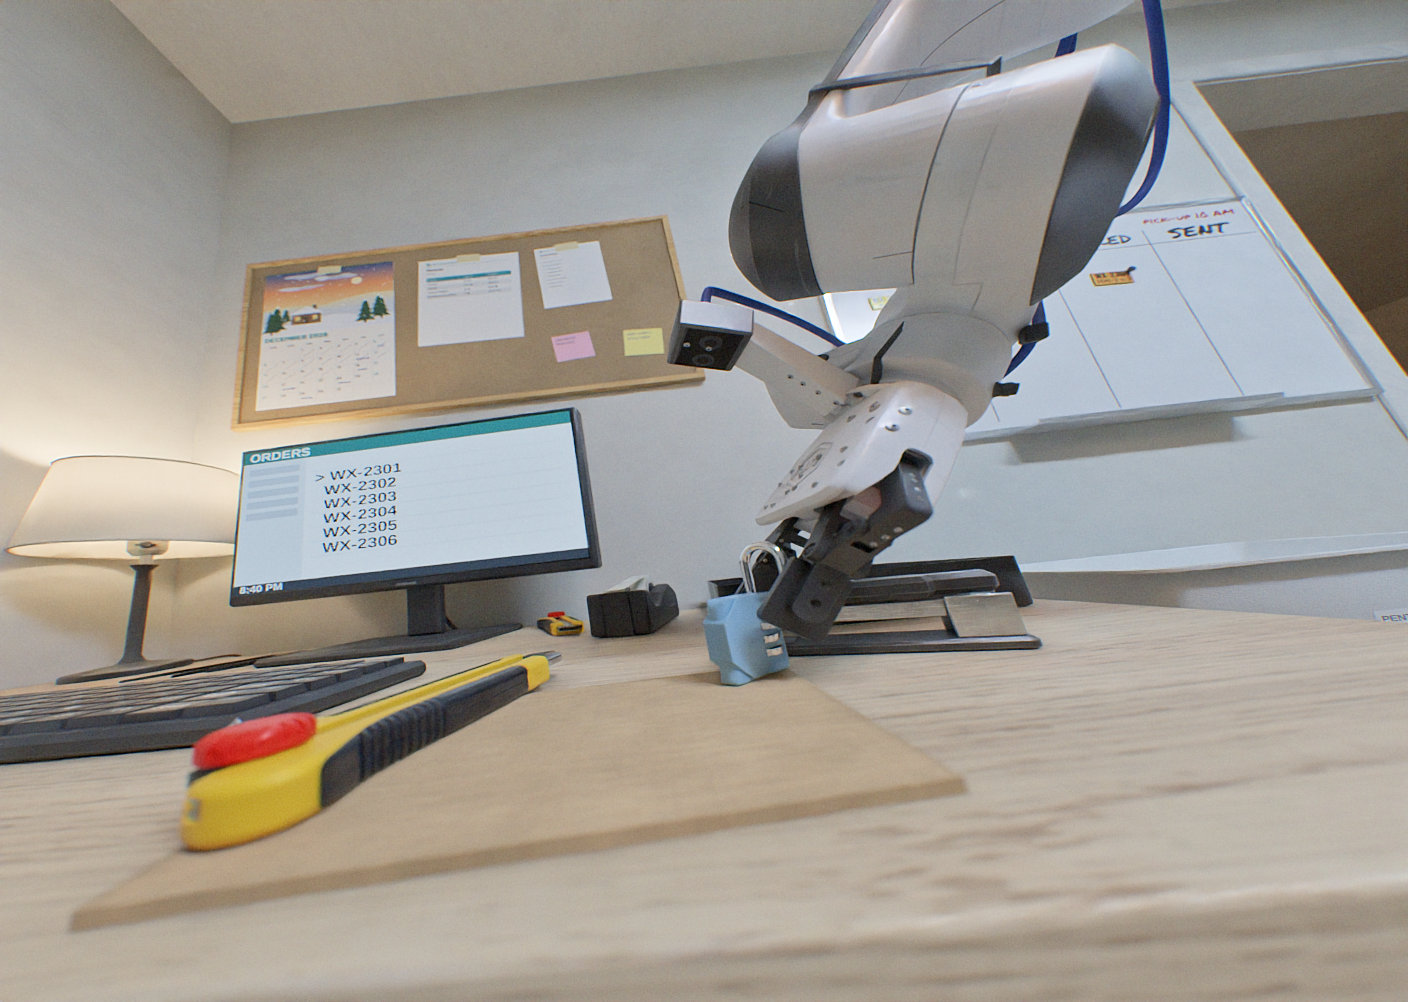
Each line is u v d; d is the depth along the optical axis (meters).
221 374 0.839
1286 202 1.652
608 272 0.850
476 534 0.567
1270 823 0.071
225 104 0.985
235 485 0.665
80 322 0.672
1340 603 0.354
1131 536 0.687
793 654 0.237
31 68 0.672
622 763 0.114
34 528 0.508
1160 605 0.372
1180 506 0.696
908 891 0.065
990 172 0.167
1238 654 0.160
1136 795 0.082
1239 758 0.091
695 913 0.065
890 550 0.697
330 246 0.912
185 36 0.865
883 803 0.087
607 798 0.096
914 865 0.070
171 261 0.826
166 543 0.619
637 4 0.889
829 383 0.230
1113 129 0.151
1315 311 0.763
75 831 0.115
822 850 0.076
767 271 0.242
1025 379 0.752
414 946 0.064
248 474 0.624
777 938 0.059
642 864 0.077
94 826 0.116
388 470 0.604
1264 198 0.832
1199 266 0.797
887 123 0.183
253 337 0.845
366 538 0.581
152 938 0.072
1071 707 0.127
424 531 0.575
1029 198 0.167
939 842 0.075
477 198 0.930
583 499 0.566
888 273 0.220
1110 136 0.152
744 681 0.179
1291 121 1.038
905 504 0.151
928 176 0.179
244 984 0.061
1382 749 0.089
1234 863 0.063
